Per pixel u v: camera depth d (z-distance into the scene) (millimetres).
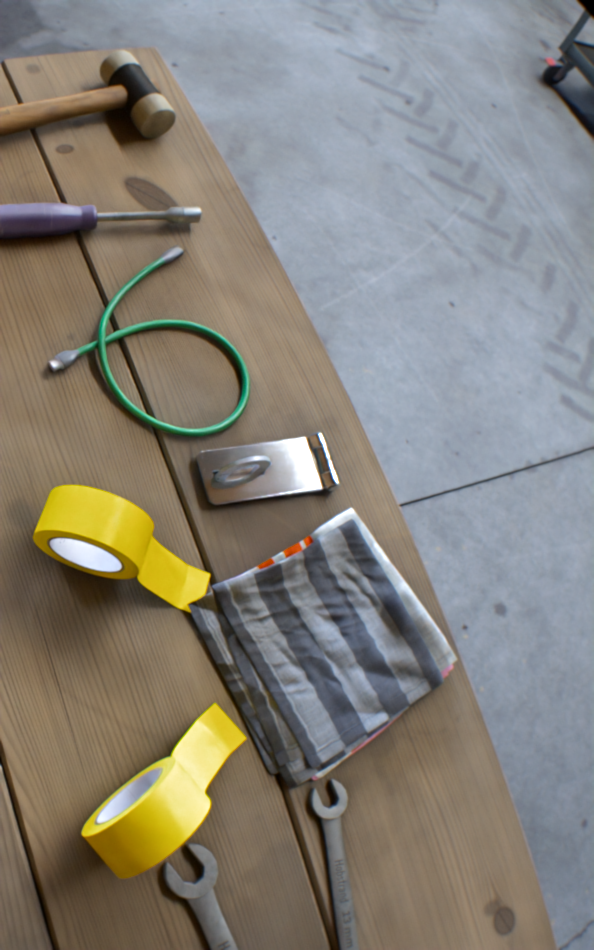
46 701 484
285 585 503
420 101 1992
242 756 478
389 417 1571
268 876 451
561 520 1513
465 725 492
